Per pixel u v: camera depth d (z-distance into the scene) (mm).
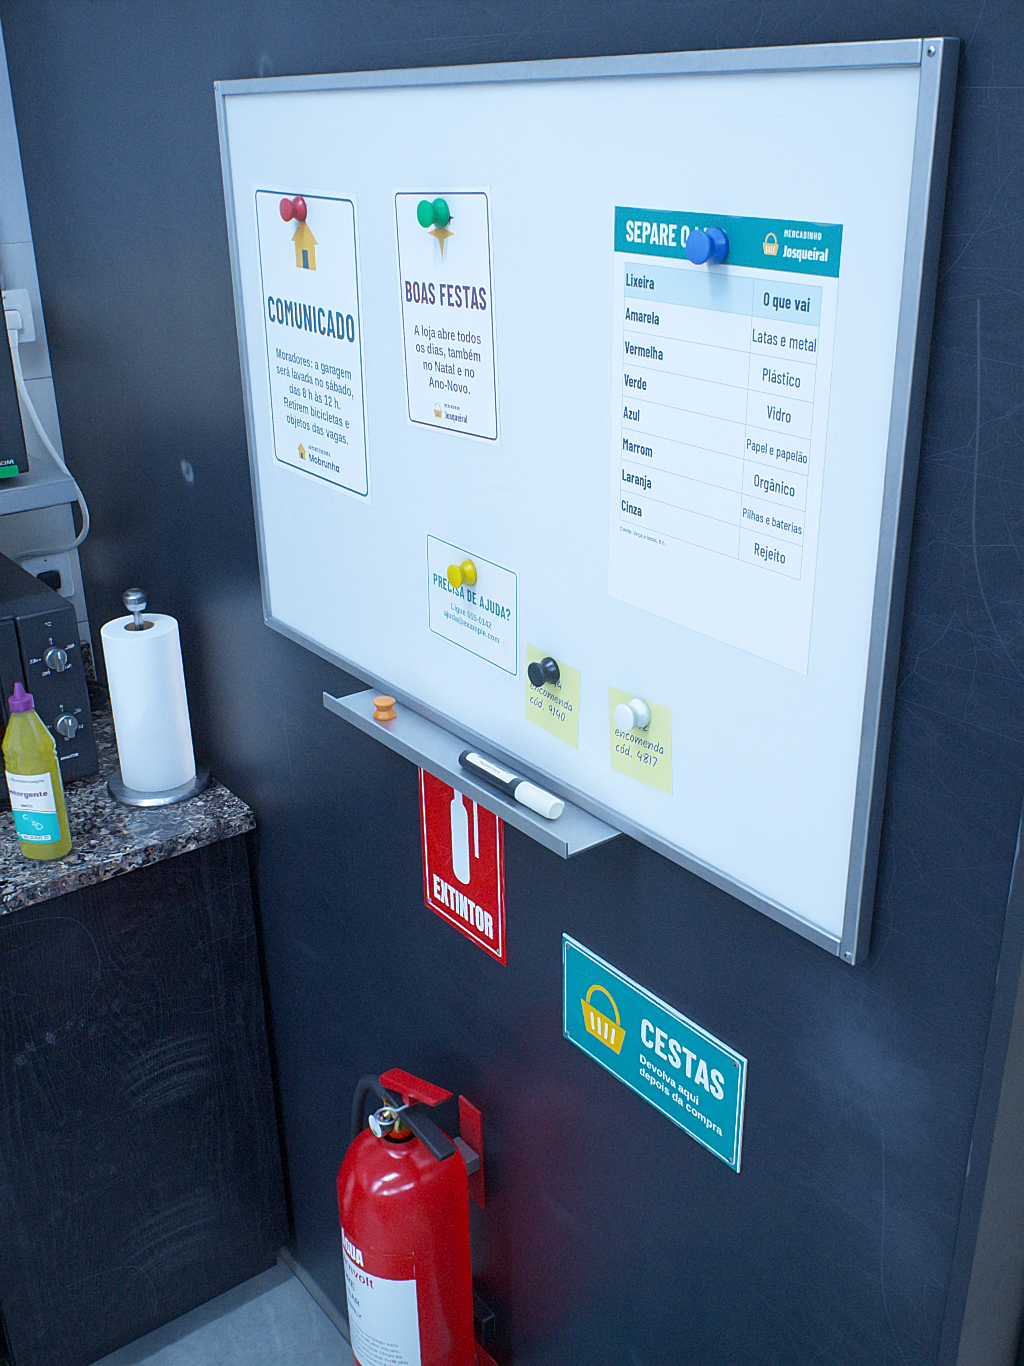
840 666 906
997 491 791
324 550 1461
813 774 951
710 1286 1244
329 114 1238
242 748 1828
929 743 879
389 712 1363
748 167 861
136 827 1784
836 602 894
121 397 1862
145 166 1615
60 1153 1835
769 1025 1081
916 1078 964
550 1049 1369
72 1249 1896
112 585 2088
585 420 1055
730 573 967
